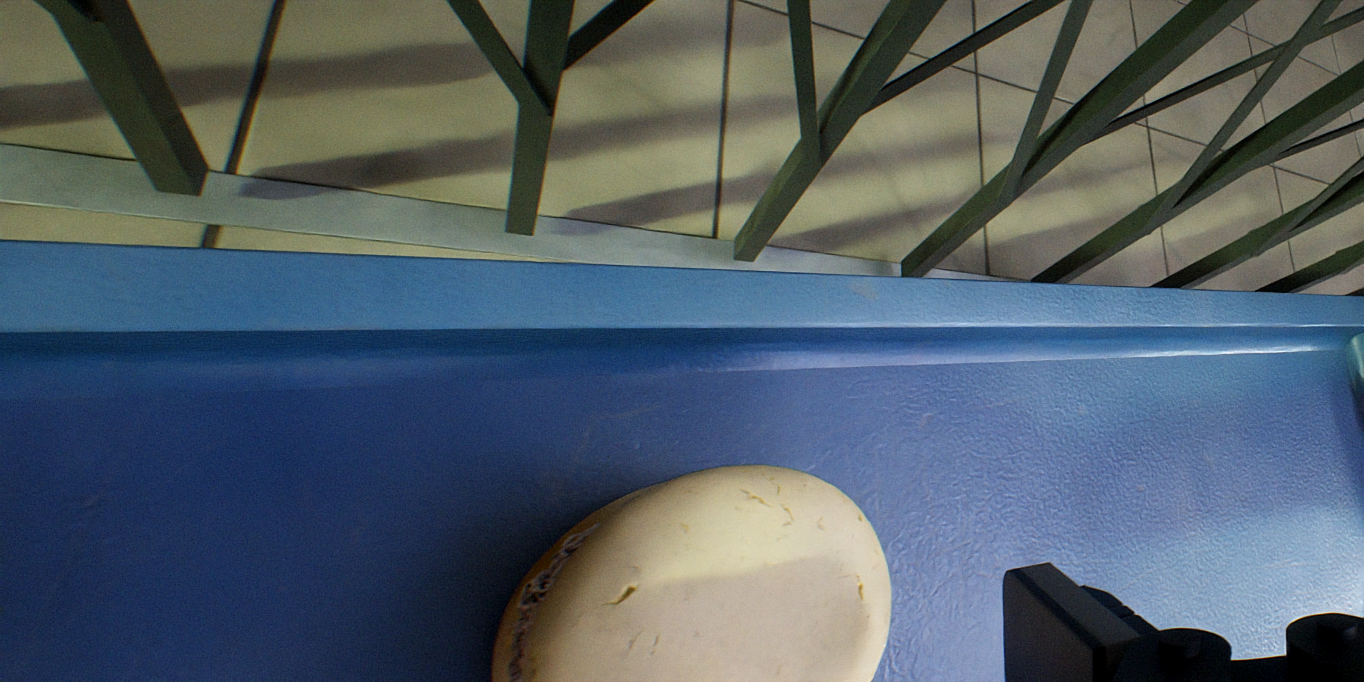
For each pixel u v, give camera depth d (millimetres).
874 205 918
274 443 118
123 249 106
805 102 536
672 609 106
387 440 125
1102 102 602
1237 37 1549
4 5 551
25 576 101
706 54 848
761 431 159
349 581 118
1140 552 209
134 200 558
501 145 701
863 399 175
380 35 675
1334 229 1543
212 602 110
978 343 195
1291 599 239
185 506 111
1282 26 1679
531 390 138
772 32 907
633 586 106
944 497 179
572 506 136
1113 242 863
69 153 547
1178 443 231
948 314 179
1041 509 195
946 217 976
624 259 729
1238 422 250
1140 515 213
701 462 151
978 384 195
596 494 139
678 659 104
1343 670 84
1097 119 616
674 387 152
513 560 129
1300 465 262
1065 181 1126
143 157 512
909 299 174
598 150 749
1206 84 635
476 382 134
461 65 703
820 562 120
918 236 942
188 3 611
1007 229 1031
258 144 607
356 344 122
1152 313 221
